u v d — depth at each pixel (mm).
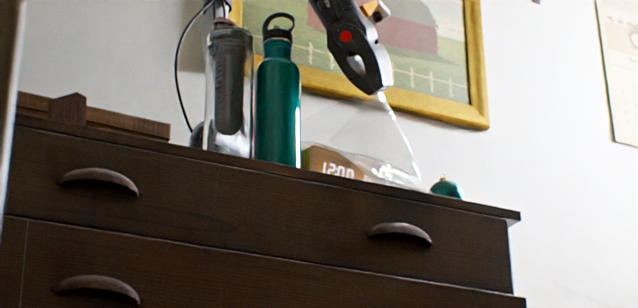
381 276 1602
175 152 1566
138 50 2123
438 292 1636
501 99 2496
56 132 1498
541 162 2477
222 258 1500
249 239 1564
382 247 1659
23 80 1993
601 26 2729
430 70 2415
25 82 1993
